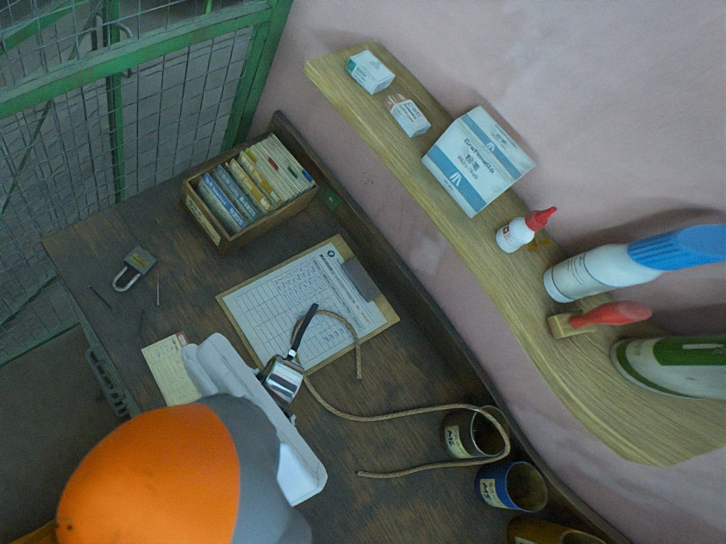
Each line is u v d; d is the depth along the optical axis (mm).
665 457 447
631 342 477
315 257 865
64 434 1528
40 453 1500
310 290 840
